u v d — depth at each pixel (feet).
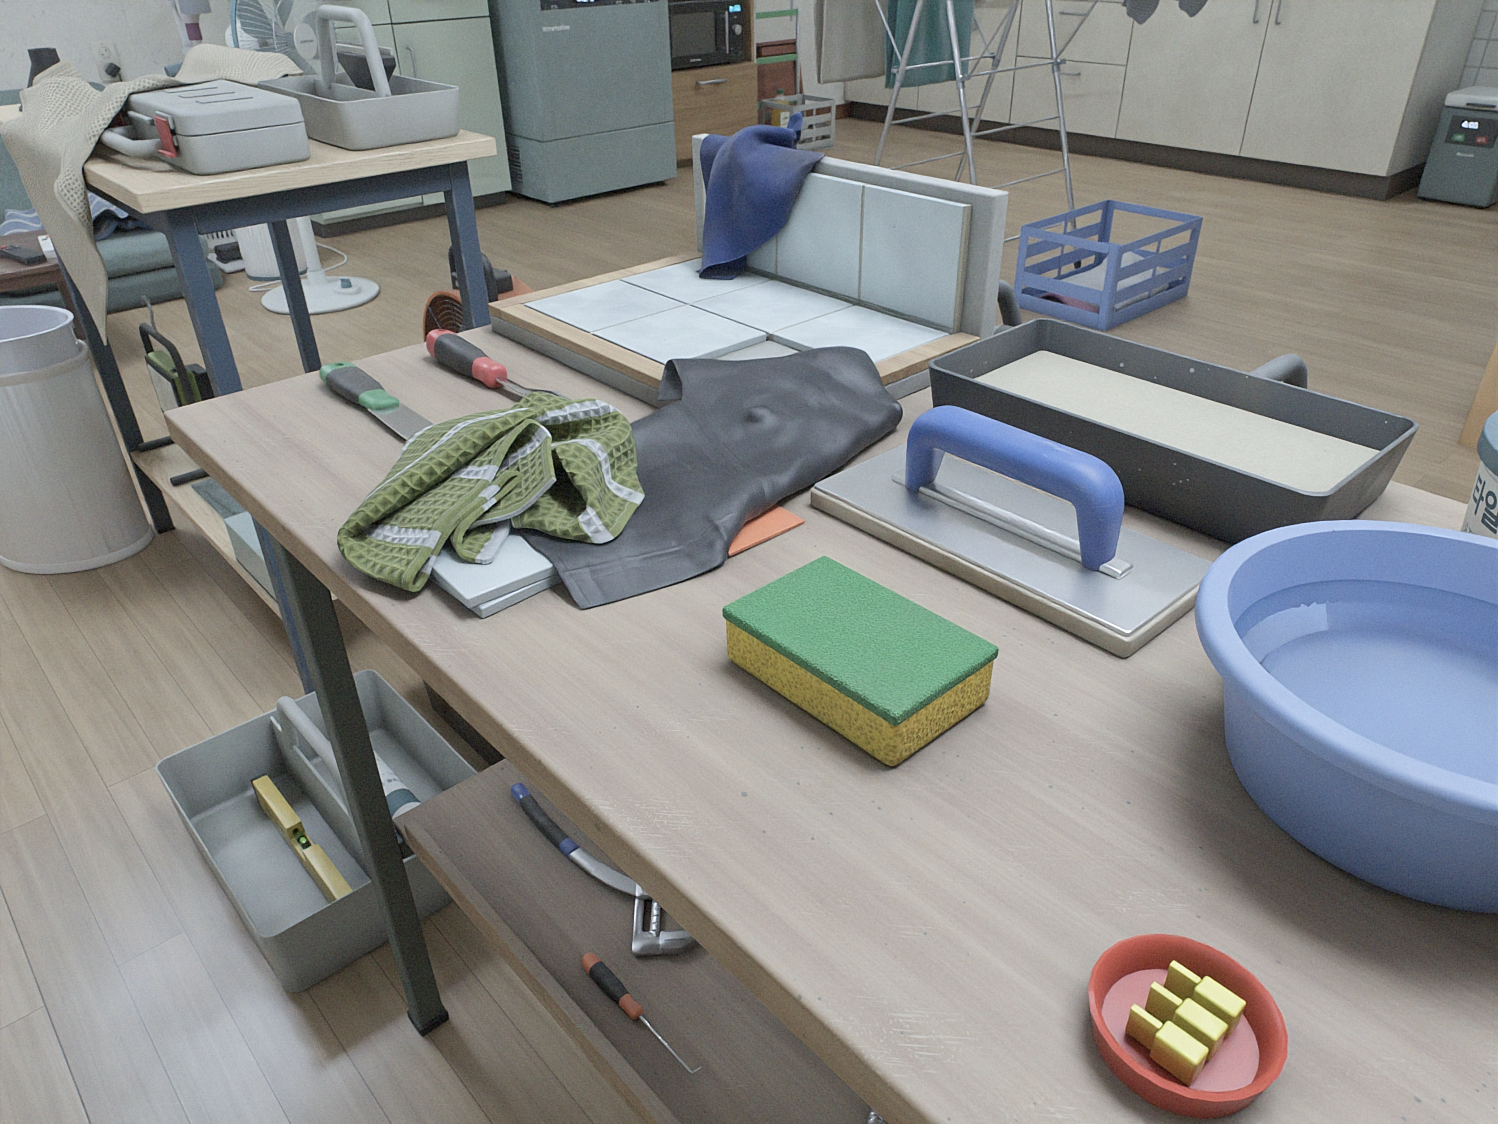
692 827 1.394
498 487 1.954
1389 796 1.175
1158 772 1.470
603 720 1.582
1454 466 7.398
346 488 2.235
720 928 1.263
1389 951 1.214
